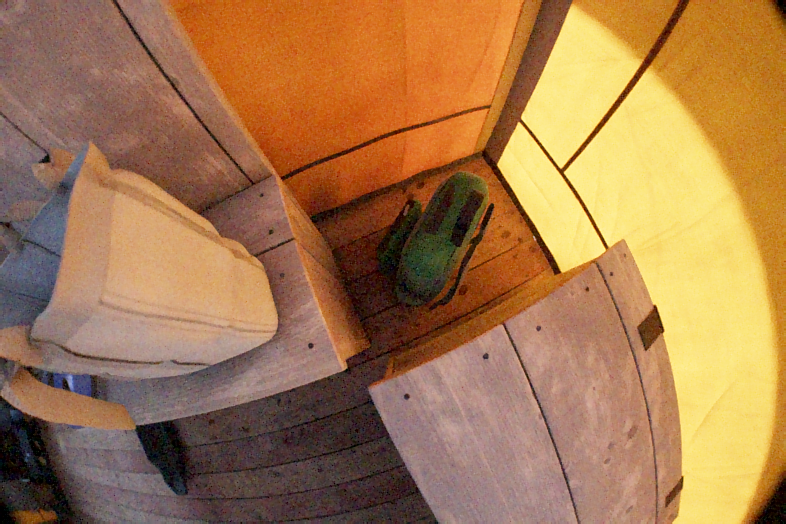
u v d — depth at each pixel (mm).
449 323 772
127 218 113
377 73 451
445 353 315
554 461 248
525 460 255
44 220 116
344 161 659
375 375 723
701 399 236
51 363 76
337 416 685
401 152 724
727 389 163
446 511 238
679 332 326
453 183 470
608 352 292
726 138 141
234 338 210
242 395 300
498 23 399
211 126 270
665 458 197
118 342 107
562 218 658
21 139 77
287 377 309
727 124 129
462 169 923
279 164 567
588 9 265
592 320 310
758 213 111
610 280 326
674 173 276
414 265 439
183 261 161
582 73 378
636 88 279
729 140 136
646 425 237
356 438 661
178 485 525
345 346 411
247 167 366
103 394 278
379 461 634
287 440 659
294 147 542
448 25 383
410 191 901
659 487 172
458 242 430
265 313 268
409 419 288
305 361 315
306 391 712
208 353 206
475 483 251
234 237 375
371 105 525
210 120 261
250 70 332
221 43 265
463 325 663
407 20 356
